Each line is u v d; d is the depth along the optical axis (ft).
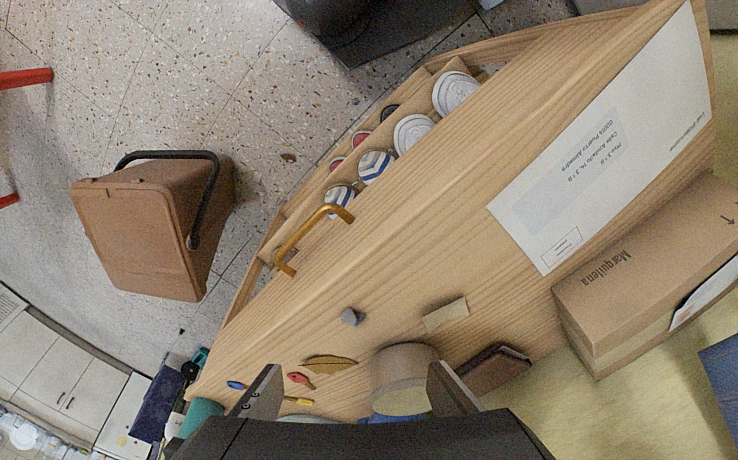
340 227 0.899
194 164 2.395
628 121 0.388
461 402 0.276
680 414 0.464
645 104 0.359
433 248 0.596
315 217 0.821
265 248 2.238
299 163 3.035
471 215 0.544
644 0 1.042
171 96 2.428
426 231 0.568
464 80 1.331
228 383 1.004
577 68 0.366
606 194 0.498
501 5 1.928
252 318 1.076
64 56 1.876
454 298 0.700
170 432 3.876
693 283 0.399
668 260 0.443
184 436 0.964
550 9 1.873
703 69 0.282
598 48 0.340
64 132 2.447
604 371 0.643
